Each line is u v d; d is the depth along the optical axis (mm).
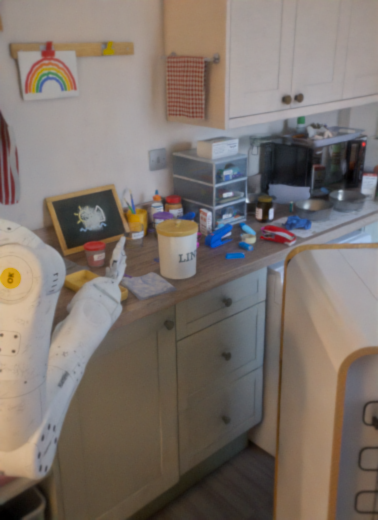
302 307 1364
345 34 2418
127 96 2163
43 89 1912
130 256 2027
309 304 1309
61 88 1955
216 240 2102
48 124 1974
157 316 1740
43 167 2003
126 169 2249
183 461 2024
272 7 2090
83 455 1691
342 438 1190
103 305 1160
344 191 2587
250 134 2689
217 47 2012
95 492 1767
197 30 2065
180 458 2008
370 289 1290
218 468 2304
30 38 1858
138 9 2100
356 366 1126
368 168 3074
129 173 2264
